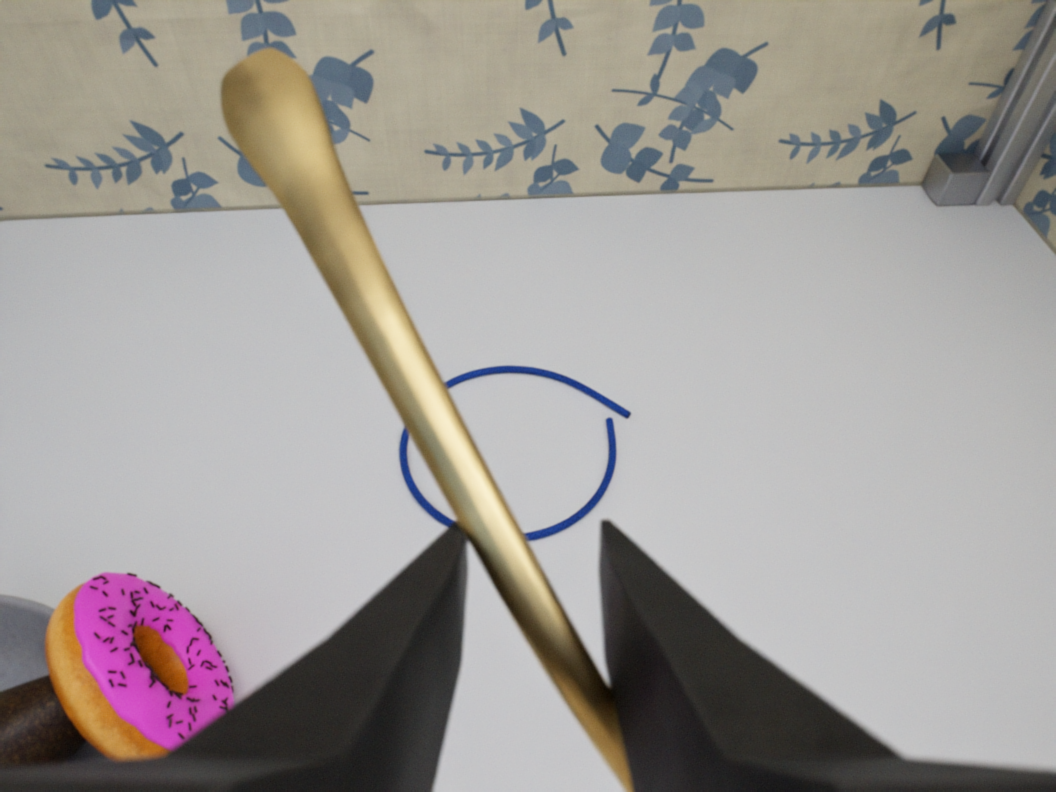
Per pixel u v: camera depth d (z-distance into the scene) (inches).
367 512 19.59
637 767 3.91
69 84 24.03
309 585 18.21
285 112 5.75
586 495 20.09
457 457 4.65
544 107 26.23
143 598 15.01
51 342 23.32
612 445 20.92
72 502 19.57
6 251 26.15
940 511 20.00
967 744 16.12
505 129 26.69
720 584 18.48
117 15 22.68
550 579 18.47
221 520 19.33
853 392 22.72
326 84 24.89
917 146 28.80
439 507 19.74
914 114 27.78
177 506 19.57
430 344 23.63
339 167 5.58
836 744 2.76
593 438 21.35
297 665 3.26
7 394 21.91
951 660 17.33
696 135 27.59
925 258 27.04
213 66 24.09
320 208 5.41
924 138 28.57
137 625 14.97
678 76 25.86
